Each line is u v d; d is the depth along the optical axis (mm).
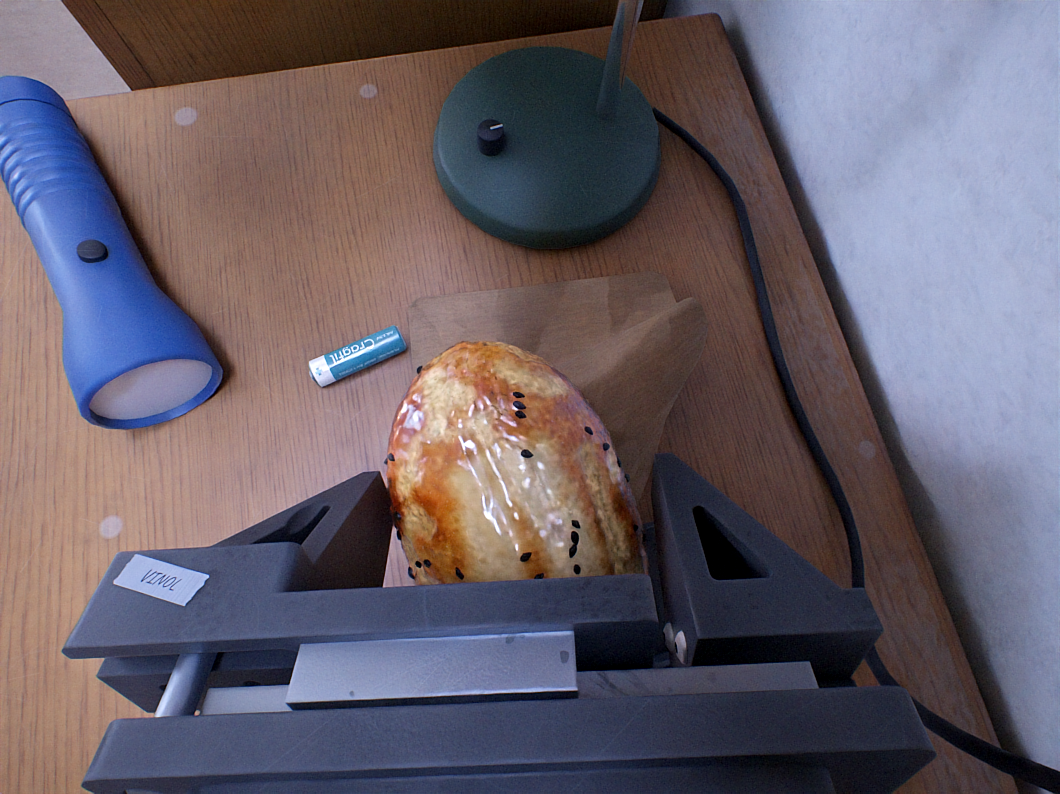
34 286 319
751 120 367
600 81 349
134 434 298
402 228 337
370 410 306
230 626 87
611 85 314
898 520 298
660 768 72
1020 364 241
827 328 327
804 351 323
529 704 75
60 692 264
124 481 291
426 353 311
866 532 296
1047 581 247
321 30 431
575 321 316
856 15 293
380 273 328
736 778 71
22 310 315
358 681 82
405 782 74
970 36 236
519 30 466
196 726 77
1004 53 224
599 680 85
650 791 71
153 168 343
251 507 290
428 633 85
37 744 258
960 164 251
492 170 328
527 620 84
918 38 260
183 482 292
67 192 289
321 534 112
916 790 264
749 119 367
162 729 77
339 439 301
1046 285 224
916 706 189
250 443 299
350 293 324
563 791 71
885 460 307
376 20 433
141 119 352
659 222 343
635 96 348
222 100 358
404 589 89
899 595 288
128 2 385
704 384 316
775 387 316
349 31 437
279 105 358
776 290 333
